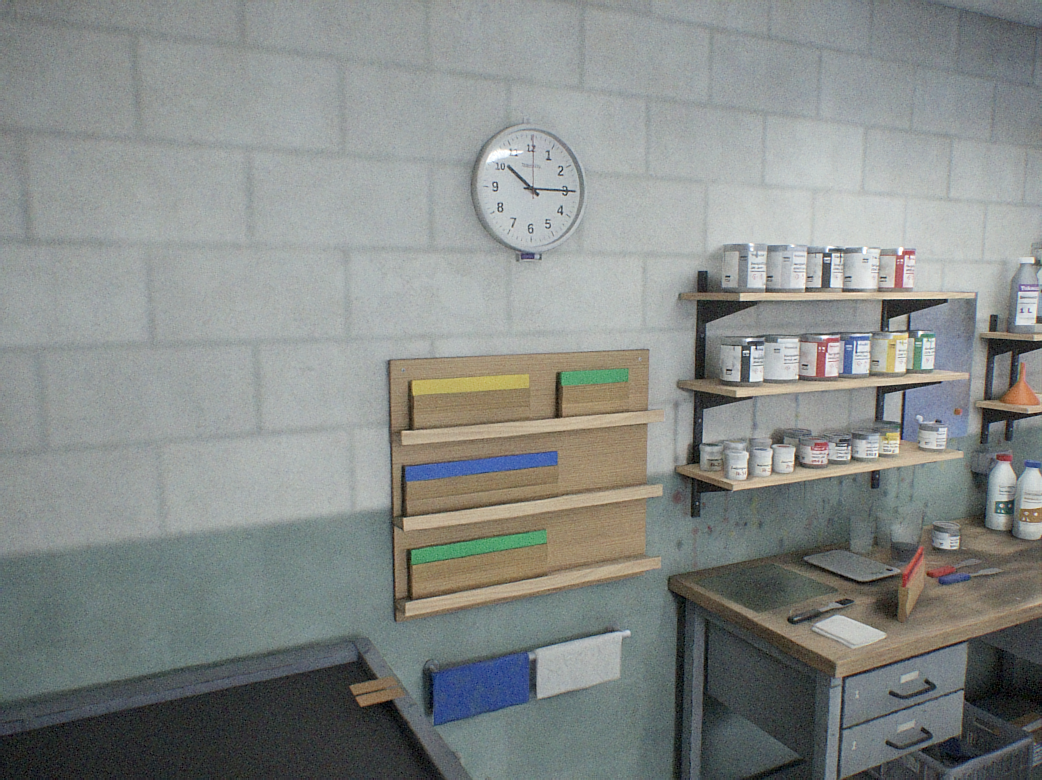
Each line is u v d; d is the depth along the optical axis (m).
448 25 1.825
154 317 1.625
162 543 1.684
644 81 2.075
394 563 1.910
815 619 1.997
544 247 1.960
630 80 2.056
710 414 2.307
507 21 1.887
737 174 2.246
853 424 2.578
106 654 1.661
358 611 1.898
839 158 2.412
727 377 2.095
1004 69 2.698
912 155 2.550
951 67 2.582
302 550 1.820
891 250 2.322
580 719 2.230
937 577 2.285
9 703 1.592
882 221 2.526
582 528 2.135
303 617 1.840
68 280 1.550
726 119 2.206
